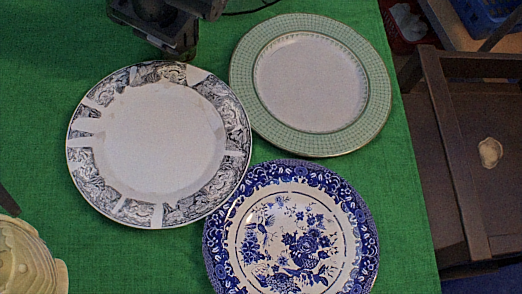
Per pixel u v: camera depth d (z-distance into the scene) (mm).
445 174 946
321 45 765
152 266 592
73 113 666
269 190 643
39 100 667
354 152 699
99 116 651
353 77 747
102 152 637
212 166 643
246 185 633
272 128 673
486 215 918
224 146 653
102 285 573
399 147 713
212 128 672
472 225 754
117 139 650
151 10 537
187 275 593
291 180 649
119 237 601
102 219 608
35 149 635
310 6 809
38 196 608
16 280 192
